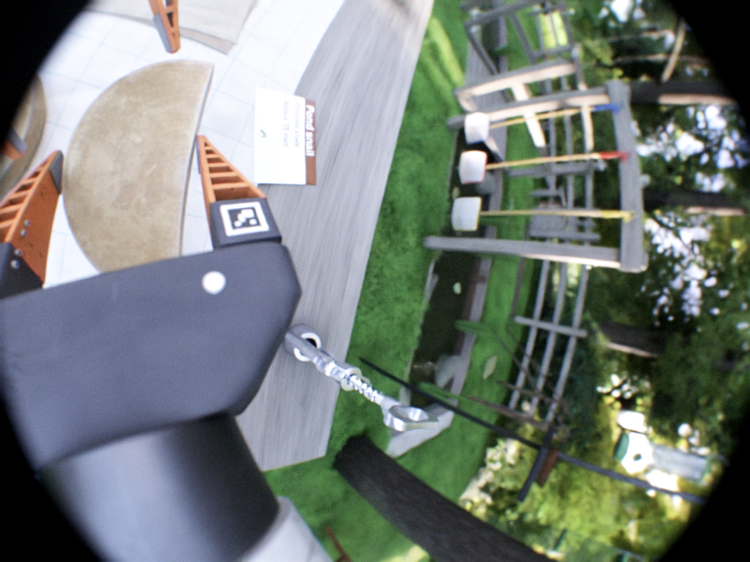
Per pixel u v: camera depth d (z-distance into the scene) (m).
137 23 0.101
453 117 1.641
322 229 0.287
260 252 0.070
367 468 1.178
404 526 0.878
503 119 2.590
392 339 1.488
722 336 2.209
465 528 0.770
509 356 3.759
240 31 0.171
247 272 0.064
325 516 1.328
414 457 2.040
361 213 0.324
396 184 1.385
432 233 1.712
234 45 0.172
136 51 0.112
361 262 0.335
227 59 0.173
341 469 1.253
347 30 0.256
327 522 1.352
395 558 2.399
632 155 0.768
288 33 0.206
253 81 0.197
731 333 1.909
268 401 0.260
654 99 2.258
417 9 0.340
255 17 0.175
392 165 1.344
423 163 1.552
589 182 3.069
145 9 0.099
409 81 0.353
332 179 0.286
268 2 0.177
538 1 1.200
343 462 1.261
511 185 2.799
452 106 1.696
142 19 0.102
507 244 1.230
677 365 2.393
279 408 0.271
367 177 0.323
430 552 0.749
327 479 1.302
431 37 1.438
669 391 2.848
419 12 0.345
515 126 2.784
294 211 0.259
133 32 0.103
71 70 0.077
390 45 0.312
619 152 0.790
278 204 0.245
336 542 1.218
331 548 1.387
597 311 3.834
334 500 1.361
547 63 1.134
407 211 1.486
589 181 3.070
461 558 0.658
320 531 1.300
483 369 2.902
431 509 0.896
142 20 0.102
